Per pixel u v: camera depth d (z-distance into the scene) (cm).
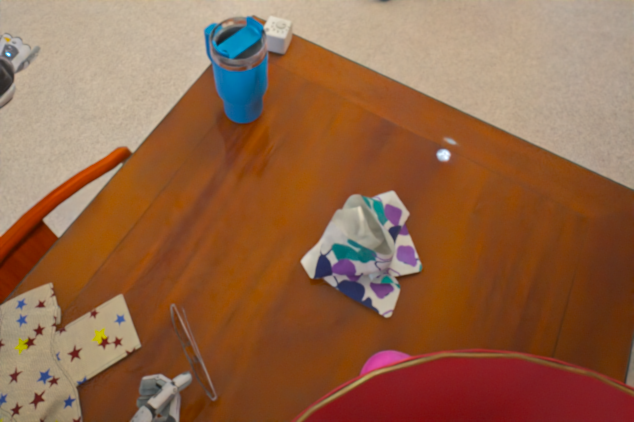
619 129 200.7
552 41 228.4
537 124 203.0
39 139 204.6
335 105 114.0
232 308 89.2
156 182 103.8
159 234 97.4
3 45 103.6
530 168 103.6
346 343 85.5
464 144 107.2
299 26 237.6
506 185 101.6
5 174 195.7
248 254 94.7
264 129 110.7
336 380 82.3
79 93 217.7
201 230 97.7
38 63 228.1
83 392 82.2
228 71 96.2
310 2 246.7
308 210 99.5
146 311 89.2
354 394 35.0
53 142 203.6
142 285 91.9
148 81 220.6
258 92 102.6
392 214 94.0
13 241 98.2
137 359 84.8
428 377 36.5
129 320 87.6
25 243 102.3
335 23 238.1
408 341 85.4
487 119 205.0
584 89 212.5
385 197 98.2
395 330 86.4
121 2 249.9
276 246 95.5
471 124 110.1
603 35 229.7
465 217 97.9
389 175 103.5
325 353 84.6
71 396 80.9
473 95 212.1
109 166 107.9
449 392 38.2
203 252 95.1
